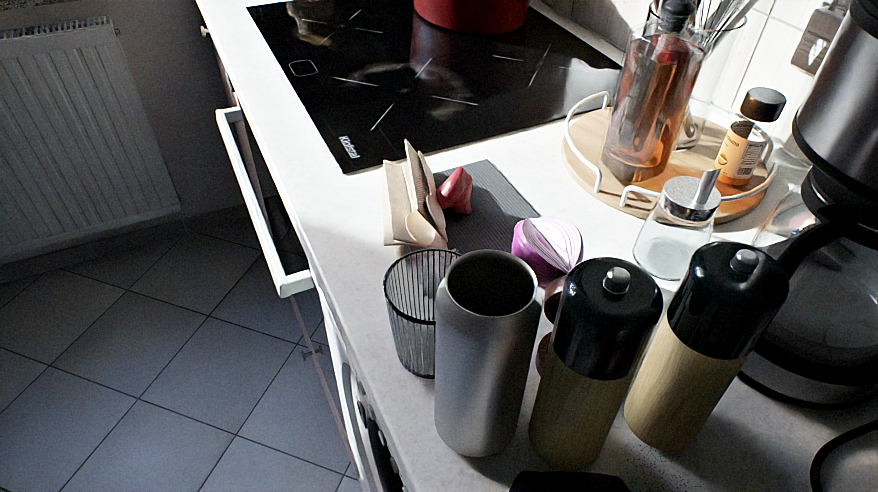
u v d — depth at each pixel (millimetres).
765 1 718
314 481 1330
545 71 903
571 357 344
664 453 442
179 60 1586
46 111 1418
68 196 1579
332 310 570
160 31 1519
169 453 1375
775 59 729
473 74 892
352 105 816
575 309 321
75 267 1825
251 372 1546
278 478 1334
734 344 346
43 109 1415
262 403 1478
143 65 1554
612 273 321
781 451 445
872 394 467
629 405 451
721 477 429
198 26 1552
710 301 334
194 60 1603
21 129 1421
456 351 346
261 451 1382
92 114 1473
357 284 567
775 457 441
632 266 339
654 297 321
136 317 1679
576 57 942
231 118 1185
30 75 1354
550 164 724
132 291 1755
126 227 1840
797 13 687
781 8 703
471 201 662
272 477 1336
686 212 525
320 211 649
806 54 646
